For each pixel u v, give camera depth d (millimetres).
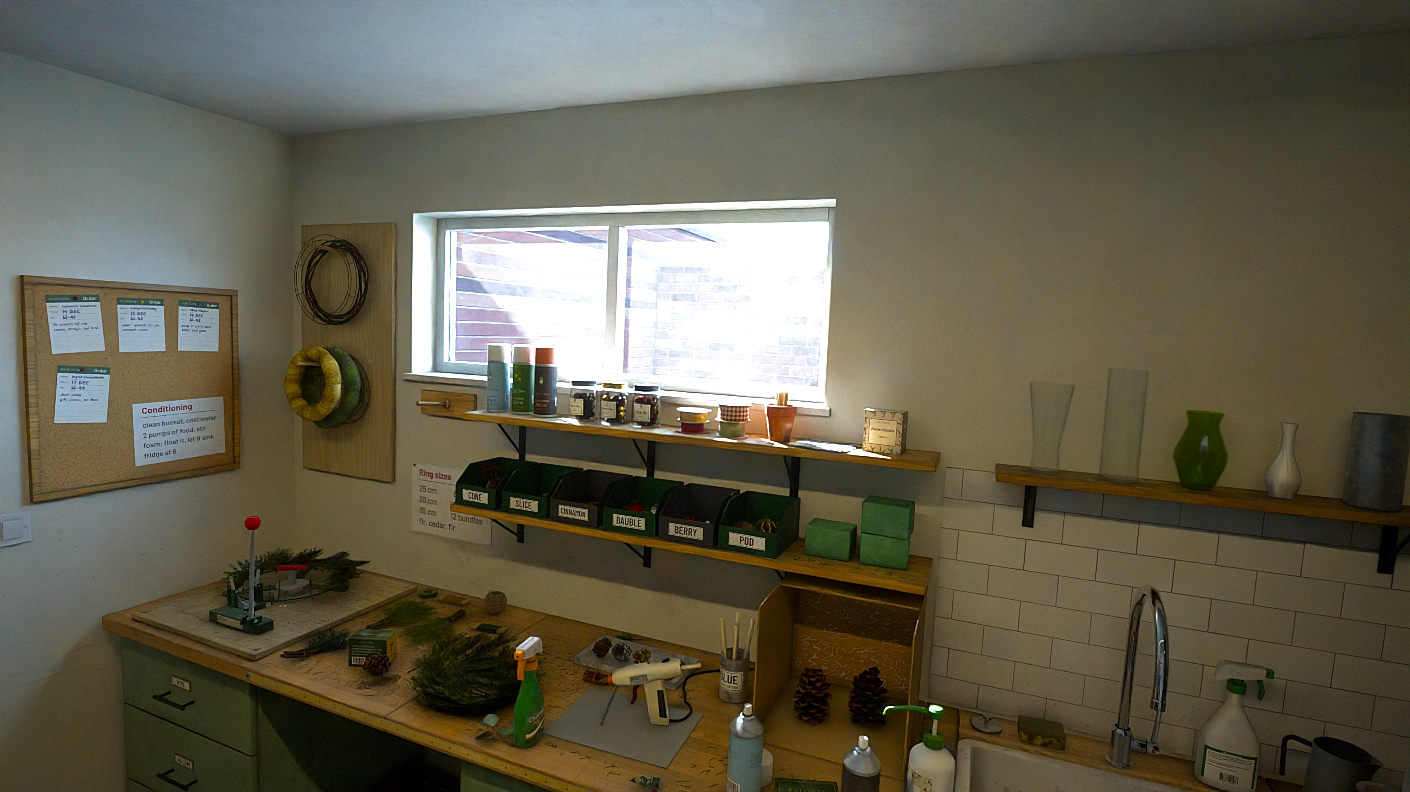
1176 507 1484
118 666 2056
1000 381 1611
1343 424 1370
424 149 2223
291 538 2567
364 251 2325
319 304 2423
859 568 1592
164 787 1959
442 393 2233
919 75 1635
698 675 1803
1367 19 1254
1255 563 1435
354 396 2274
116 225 1972
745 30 1444
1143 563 1515
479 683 1585
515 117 2081
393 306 2298
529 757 1427
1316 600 1399
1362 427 1291
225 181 2248
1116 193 1496
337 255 2374
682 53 1579
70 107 1848
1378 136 1319
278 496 2506
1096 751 1530
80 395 1909
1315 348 1380
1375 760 1295
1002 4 1279
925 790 1204
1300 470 1402
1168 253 1467
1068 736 1586
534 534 2154
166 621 1923
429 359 2373
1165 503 1492
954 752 1496
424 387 2287
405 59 1682
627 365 5152
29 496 1830
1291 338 1394
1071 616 1578
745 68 1653
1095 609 1558
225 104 2101
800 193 1763
